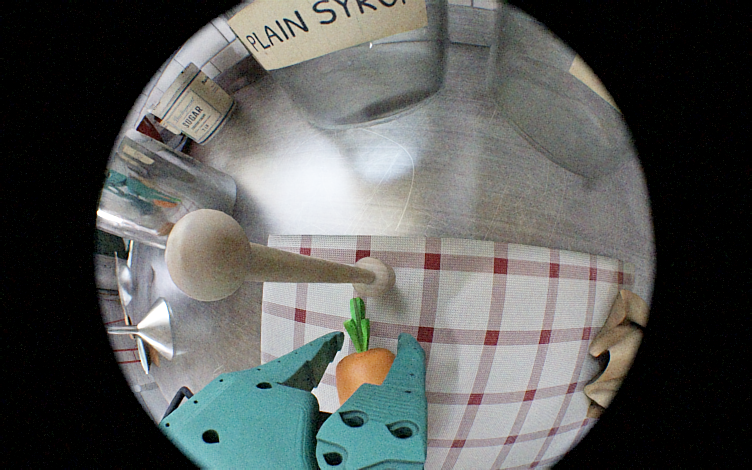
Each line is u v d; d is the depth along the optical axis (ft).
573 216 0.310
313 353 0.248
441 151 0.414
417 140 0.433
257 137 0.599
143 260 0.860
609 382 0.165
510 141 0.376
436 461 0.277
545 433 0.217
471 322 0.337
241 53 0.568
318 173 0.482
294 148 0.526
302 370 0.212
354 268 0.224
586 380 0.219
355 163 0.460
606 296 0.247
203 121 0.616
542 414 0.240
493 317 0.328
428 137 0.428
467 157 0.397
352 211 0.438
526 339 0.300
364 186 0.443
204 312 0.521
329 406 0.366
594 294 0.261
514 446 0.235
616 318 0.181
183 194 0.348
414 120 0.446
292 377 0.186
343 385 0.261
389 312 0.378
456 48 0.477
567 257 0.300
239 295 0.483
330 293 0.413
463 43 0.474
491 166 0.380
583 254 0.287
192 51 0.396
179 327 0.567
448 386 0.322
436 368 0.336
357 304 0.368
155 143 0.241
